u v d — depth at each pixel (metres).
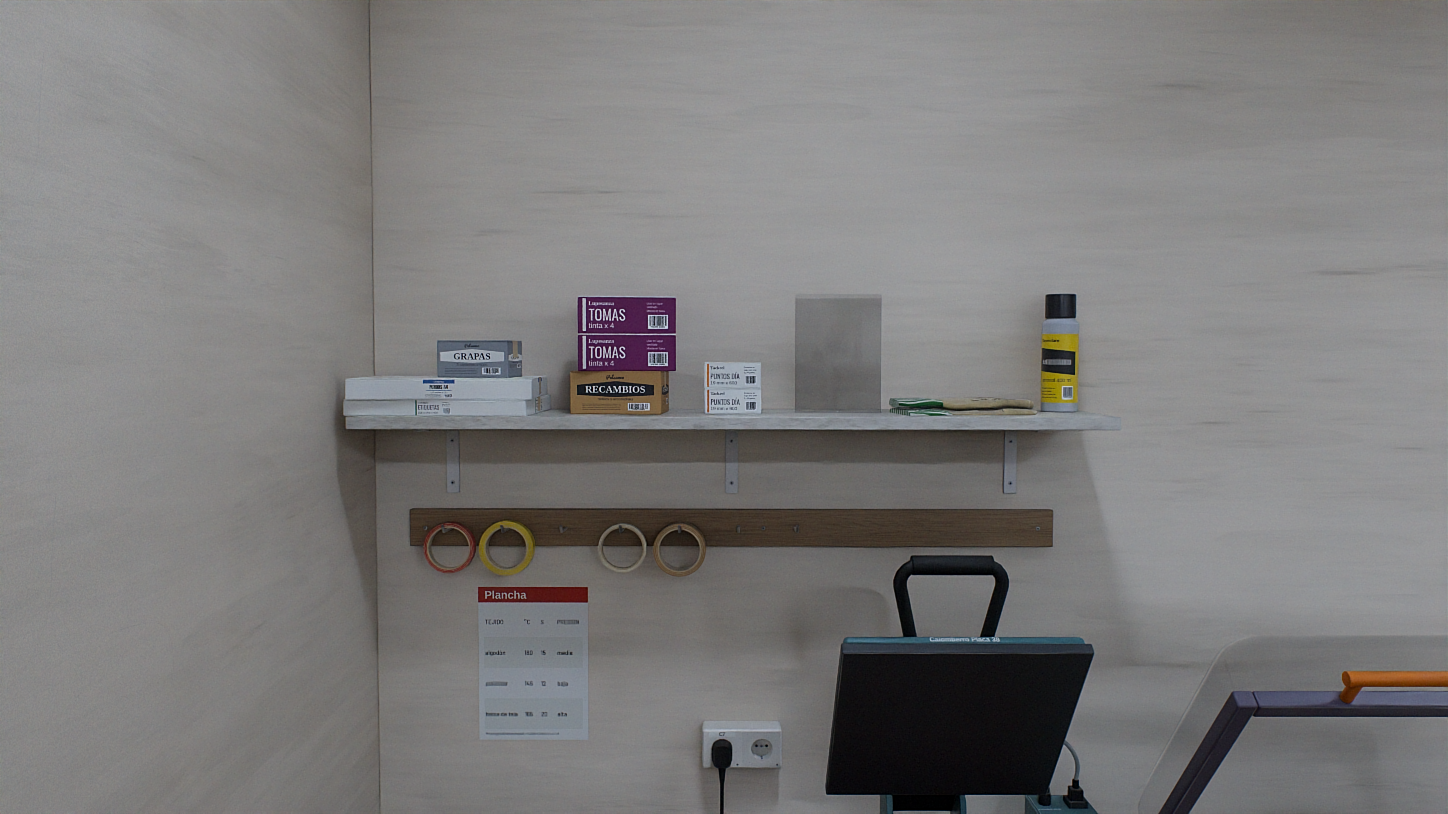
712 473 2.008
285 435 1.593
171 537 1.262
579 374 1.829
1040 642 1.601
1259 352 1.999
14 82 0.979
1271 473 2.010
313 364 1.703
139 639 1.192
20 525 0.989
